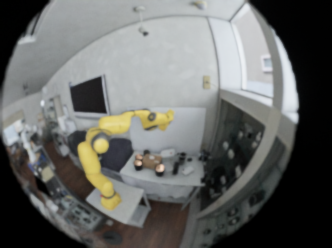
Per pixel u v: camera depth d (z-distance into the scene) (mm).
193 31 593
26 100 1577
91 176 449
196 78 744
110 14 472
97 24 566
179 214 799
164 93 878
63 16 207
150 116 640
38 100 2376
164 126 788
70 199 397
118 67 931
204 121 819
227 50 534
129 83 952
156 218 788
